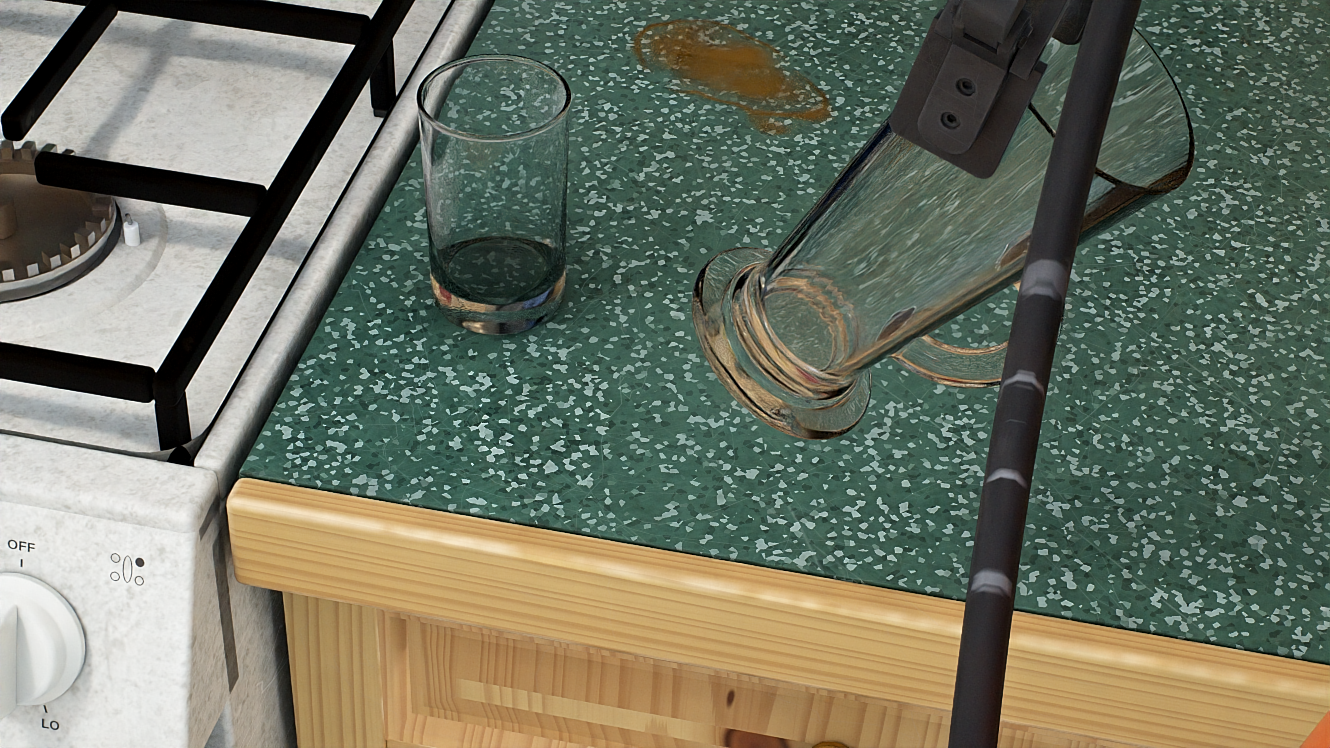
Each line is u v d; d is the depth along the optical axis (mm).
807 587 893
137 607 927
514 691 1010
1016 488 334
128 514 915
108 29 1187
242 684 997
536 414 962
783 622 896
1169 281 1034
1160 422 966
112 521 919
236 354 1006
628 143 1101
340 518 916
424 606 932
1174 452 953
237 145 1117
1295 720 870
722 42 1165
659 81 1139
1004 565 332
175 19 1194
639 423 959
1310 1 1203
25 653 922
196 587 925
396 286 1021
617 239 1048
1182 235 1058
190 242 1062
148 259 1047
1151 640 877
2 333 1010
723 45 1162
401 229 1050
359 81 1080
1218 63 1160
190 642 930
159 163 1105
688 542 910
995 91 678
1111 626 884
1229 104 1134
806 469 942
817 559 905
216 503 932
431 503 923
